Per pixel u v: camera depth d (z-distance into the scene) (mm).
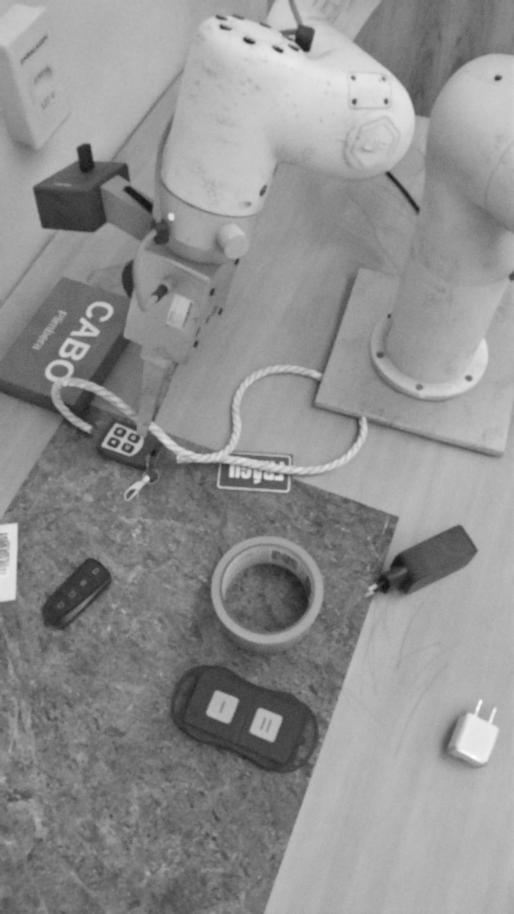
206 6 1030
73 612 603
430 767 556
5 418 715
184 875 517
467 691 585
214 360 751
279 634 561
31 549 644
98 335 728
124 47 860
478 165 479
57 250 829
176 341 525
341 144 437
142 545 646
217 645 602
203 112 414
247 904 508
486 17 1194
